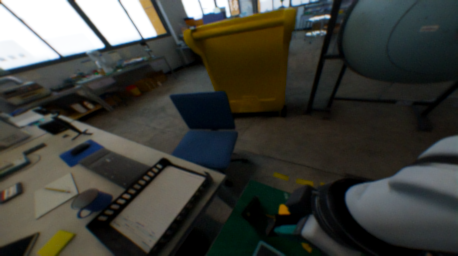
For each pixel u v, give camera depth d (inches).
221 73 60.68
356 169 47.53
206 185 21.90
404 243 3.39
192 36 46.48
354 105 74.27
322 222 5.01
